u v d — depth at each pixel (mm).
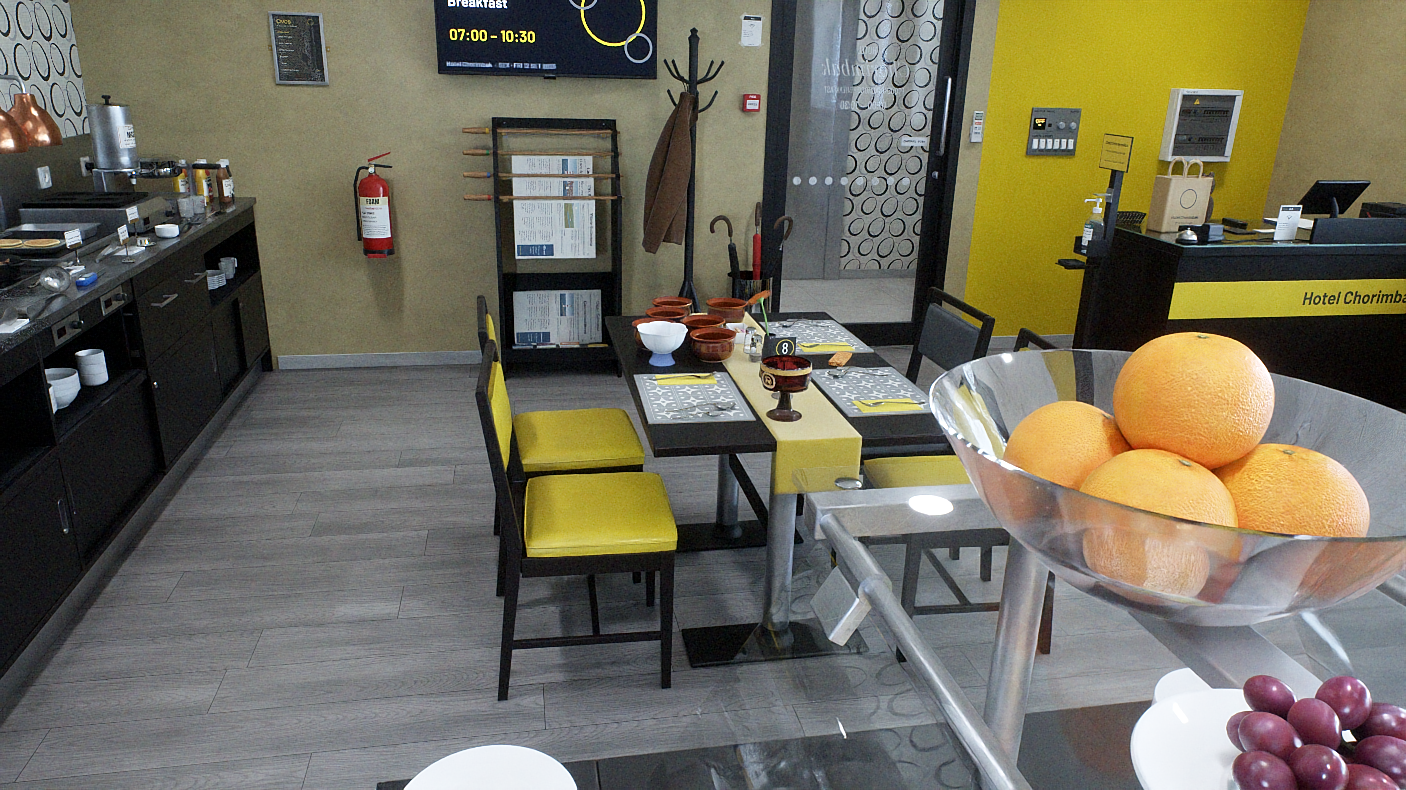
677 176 4666
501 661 2464
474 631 2805
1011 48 5218
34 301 2651
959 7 5132
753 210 5247
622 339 3058
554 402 4674
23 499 2471
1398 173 4943
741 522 3474
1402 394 4492
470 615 2884
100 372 3106
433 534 3362
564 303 5157
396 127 4770
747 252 5319
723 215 4948
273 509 3511
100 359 3099
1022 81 5291
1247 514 477
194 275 3843
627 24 4738
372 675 2595
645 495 2637
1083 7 5218
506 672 2477
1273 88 5585
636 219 5144
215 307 4105
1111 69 5363
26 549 2477
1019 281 5689
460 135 4839
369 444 4114
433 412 4499
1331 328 4294
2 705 2426
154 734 2350
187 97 4555
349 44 4610
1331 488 466
